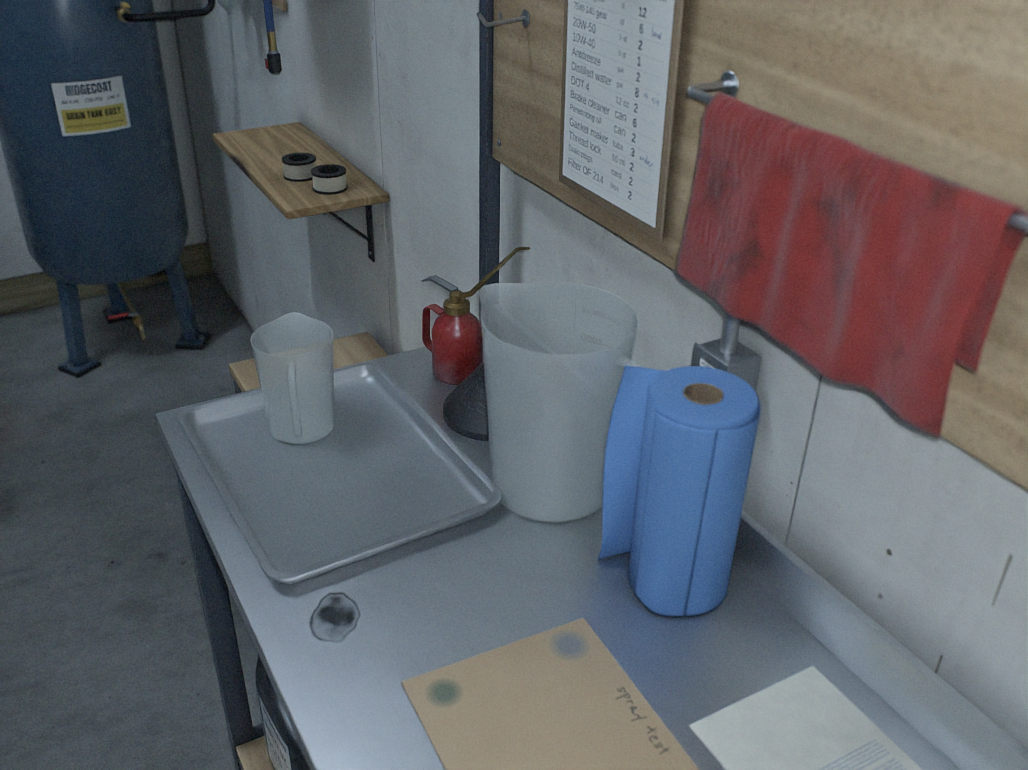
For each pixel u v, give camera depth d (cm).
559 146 132.1
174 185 316.1
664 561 108.7
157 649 226.4
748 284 94.2
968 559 93.9
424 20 169.6
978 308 76.5
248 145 228.8
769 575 114.7
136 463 287.4
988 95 75.3
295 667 105.4
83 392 319.9
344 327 255.1
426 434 141.9
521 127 139.8
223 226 357.1
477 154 164.3
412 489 131.6
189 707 212.4
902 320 80.2
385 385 152.0
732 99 92.3
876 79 84.2
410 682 103.4
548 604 114.1
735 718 100.4
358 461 136.9
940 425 79.8
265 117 272.8
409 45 177.5
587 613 112.9
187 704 213.1
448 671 104.8
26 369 331.8
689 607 111.8
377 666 105.7
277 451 138.6
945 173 80.4
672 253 115.8
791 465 113.3
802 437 110.5
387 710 100.8
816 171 84.0
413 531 121.1
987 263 71.8
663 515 106.0
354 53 202.1
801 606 110.9
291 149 226.7
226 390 322.2
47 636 229.2
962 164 78.8
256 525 124.9
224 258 369.4
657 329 130.5
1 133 292.6
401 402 147.9
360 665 105.8
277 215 286.8
